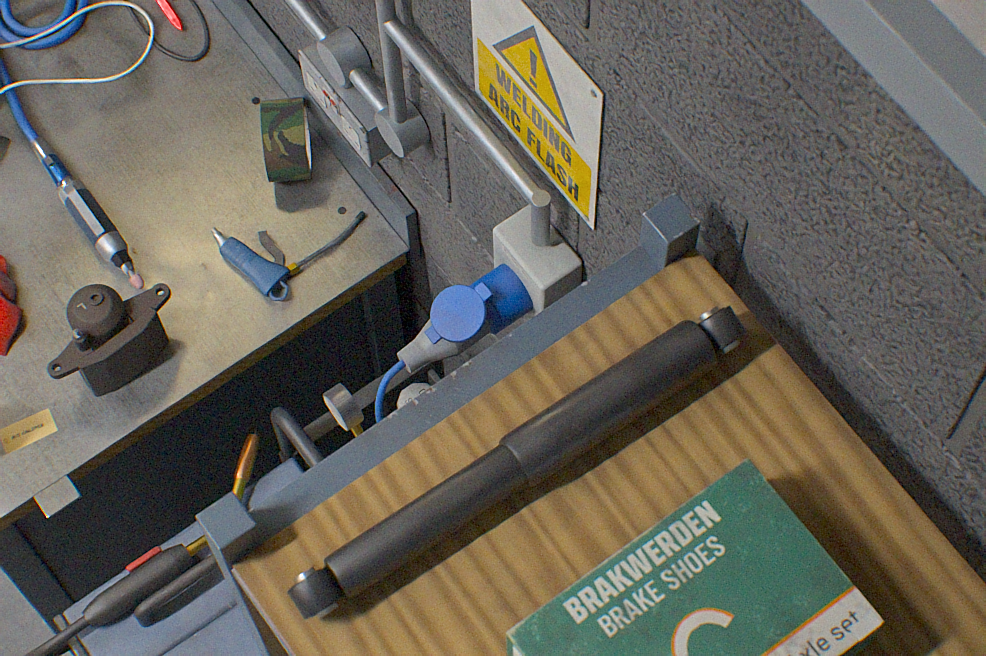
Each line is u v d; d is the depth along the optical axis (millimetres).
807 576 1460
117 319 2446
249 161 2657
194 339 2550
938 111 1143
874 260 1437
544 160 1953
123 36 2740
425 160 2357
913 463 1595
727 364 1596
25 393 2522
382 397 2080
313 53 2386
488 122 2056
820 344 1620
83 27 2747
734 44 1430
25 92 2705
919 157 1288
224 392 2708
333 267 2591
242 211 2626
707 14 1440
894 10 1141
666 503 1548
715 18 1432
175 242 2608
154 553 2494
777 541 1471
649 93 1624
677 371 1551
